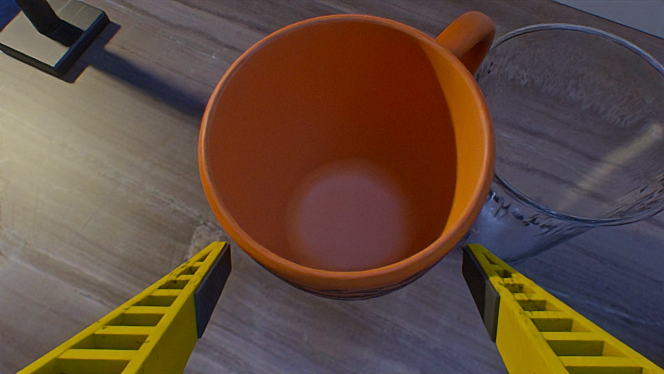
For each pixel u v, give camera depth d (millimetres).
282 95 172
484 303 128
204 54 378
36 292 303
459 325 293
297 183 219
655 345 287
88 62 376
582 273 305
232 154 159
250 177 177
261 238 171
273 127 181
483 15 162
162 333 101
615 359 92
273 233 195
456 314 296
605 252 311
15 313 298
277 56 154
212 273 133
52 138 348
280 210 210
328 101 187
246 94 155
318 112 191
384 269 123
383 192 223
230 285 304
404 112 183
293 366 284
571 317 107
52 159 341
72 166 339
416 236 209
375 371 283
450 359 285
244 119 162
